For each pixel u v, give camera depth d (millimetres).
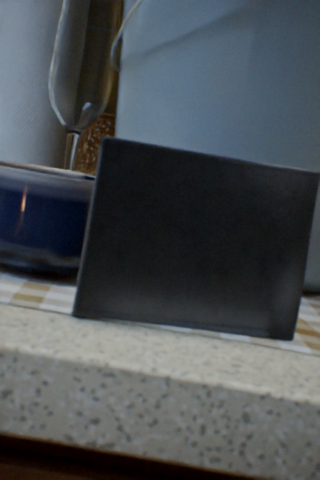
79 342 311
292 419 292
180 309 360
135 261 352
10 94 759
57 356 292
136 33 531
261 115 482
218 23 480
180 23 494
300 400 291
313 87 478
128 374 291
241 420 293
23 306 355
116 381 292
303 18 468
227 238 358
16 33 752
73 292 402
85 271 348
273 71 475
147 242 351
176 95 501
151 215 349
